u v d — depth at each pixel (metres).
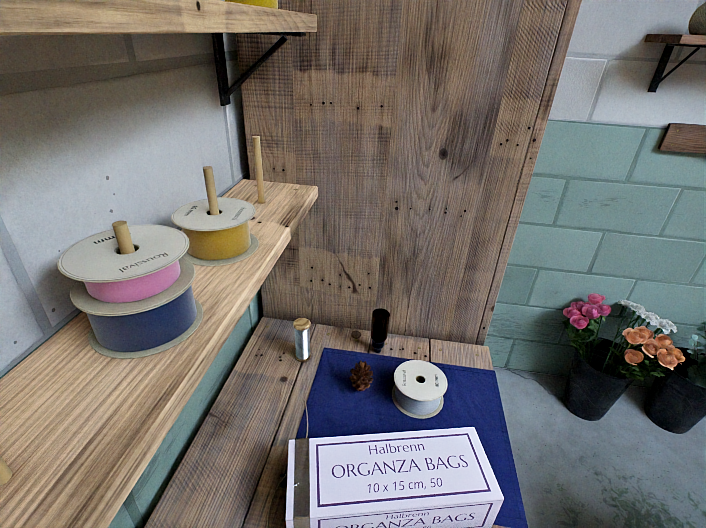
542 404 1.802
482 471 0.497
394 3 0.536
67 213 0.351
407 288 0.771
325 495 0.463
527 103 0.575
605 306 1.563
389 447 0.520
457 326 0.800
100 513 0.212
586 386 1.645
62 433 0.248
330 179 0.679
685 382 1.561
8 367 0.314
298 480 0.477
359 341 0.798
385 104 0.604
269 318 0.848
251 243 0.467
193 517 0.503
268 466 0.565
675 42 1.066
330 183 0.683
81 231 0.369
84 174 0.365
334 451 0.512
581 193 1.489
